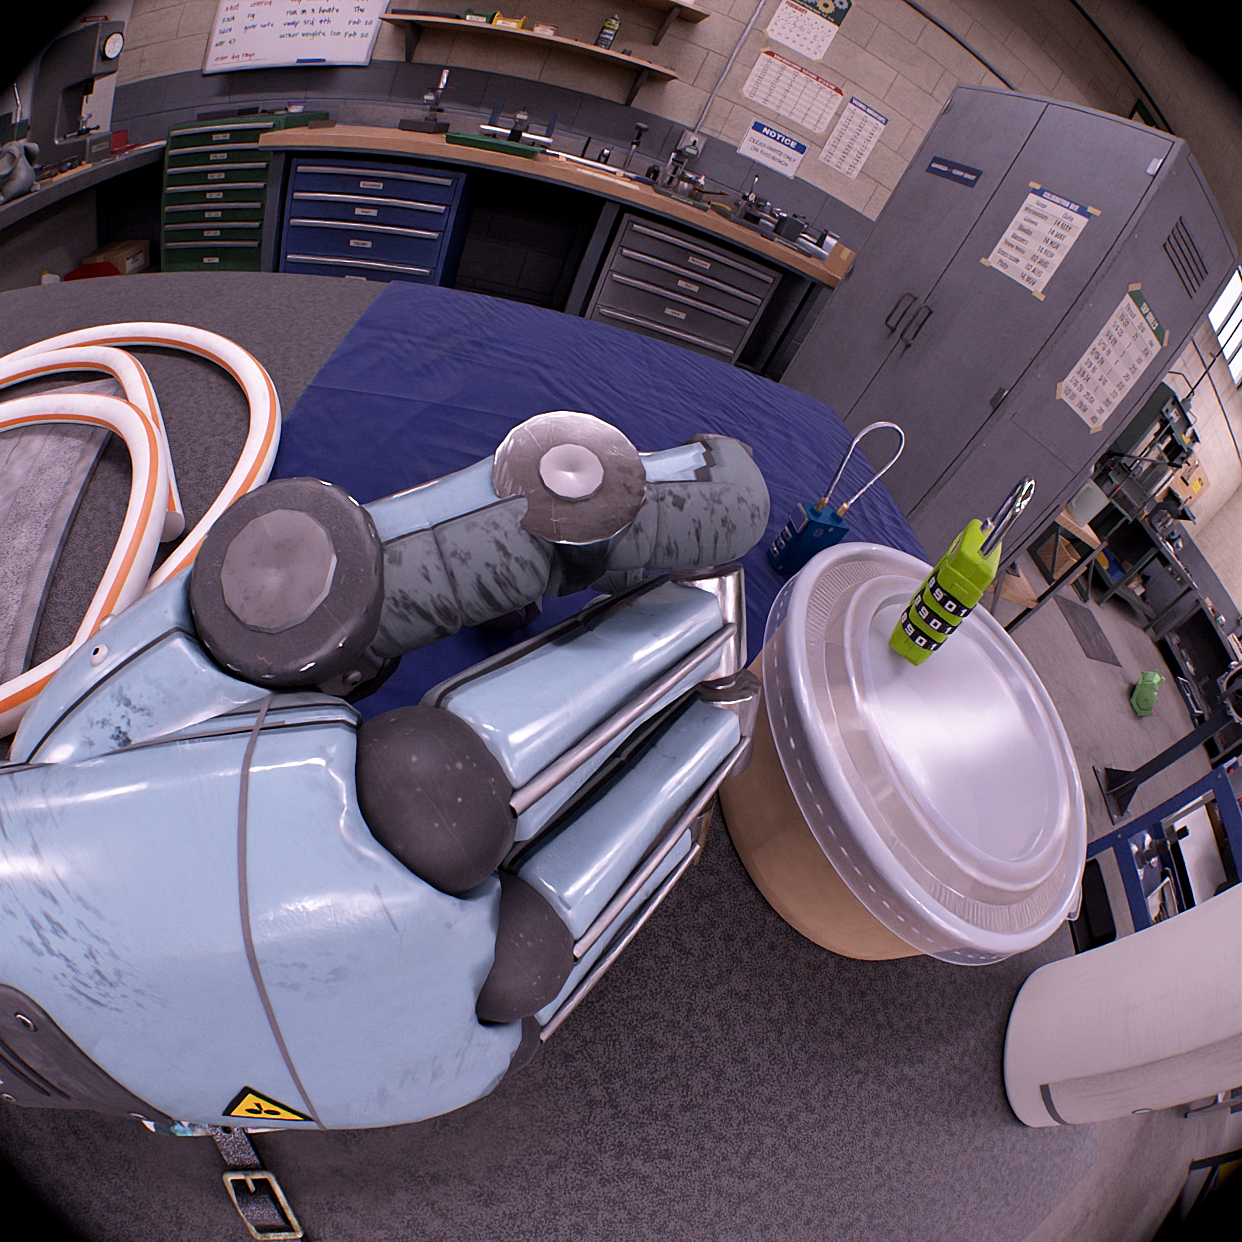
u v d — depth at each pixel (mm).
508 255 2076
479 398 258
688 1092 108
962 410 1047
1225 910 80
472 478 61
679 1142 98
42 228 840
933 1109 115
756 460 321
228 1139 58
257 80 1046
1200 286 549
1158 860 947
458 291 343
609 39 1199
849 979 142
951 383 1076
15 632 98
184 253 1319
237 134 1011
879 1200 90
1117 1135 742
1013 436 986
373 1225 60
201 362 207
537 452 61
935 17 950
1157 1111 800
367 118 1372
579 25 1189
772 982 135
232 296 256
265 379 194
